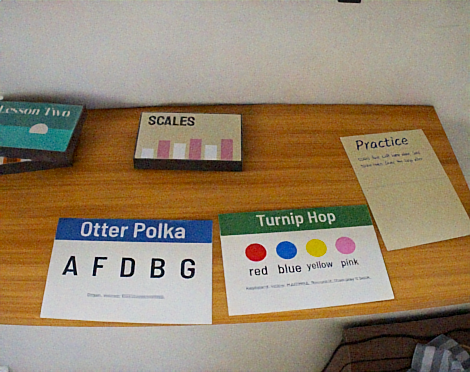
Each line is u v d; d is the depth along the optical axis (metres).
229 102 0.586
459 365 0.960
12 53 0.503
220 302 0.432
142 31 0.500
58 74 0.533
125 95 0.566
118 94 0.564
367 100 0.596
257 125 0.566
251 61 0.541
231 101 0.585
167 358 1.232
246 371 1.351
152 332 1.094
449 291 0.443
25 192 0.496
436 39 0.526
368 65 0.553
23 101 0.558
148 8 0.479
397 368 1.033
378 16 0.501
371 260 0.461
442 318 1.109
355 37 0.522
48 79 0.537
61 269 0.442
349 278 0.449
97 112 0.570
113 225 0.474
